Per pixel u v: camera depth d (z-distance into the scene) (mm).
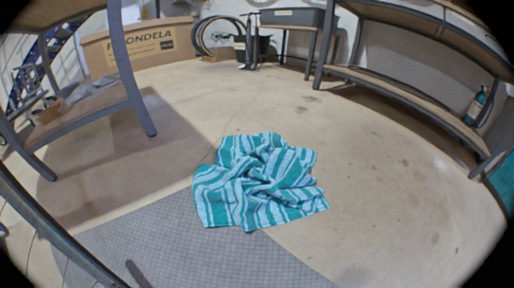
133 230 279
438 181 367
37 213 76
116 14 205
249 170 434
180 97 855
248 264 242
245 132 595
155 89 992
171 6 2006
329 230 302
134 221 299
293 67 1531
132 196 362
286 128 620
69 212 269
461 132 349
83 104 391
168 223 310
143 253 235
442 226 214
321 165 470
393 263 185
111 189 369
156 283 177
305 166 428
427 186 361
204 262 240
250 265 240
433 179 380
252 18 1523
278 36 1483
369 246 248
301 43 1355
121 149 508
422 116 834
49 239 68
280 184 380
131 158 475
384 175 425
